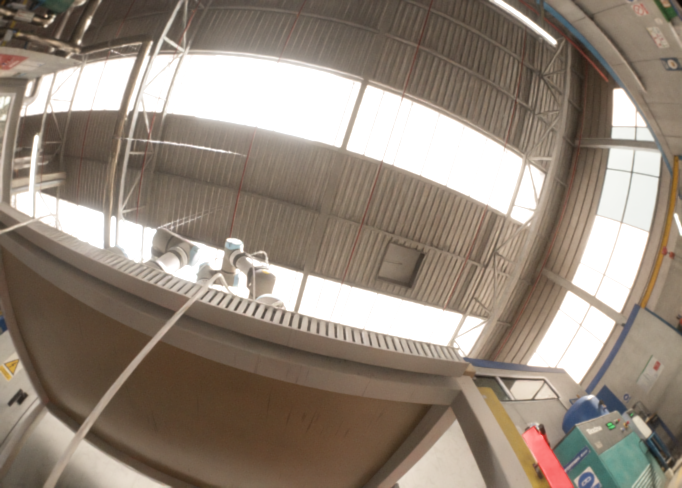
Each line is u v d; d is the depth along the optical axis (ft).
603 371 9.978
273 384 1.261
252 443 1.456
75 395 1.413
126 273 0.966
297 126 26.270
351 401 1.315
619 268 17.351
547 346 25.805
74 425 1.550
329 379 1.094
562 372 10.020
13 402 1.127
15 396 1.216
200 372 1.236
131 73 5.629
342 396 1.300
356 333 1.185
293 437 1.425
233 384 1.262
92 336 1.170
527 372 9.442
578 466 2.459
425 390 1.146
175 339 1.016
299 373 1.079
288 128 26.300
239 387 1.269
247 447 1.476
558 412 6.783
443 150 27.419
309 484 1.681
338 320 34.060
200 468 1.640
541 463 1.809
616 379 8.691
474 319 34.961
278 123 26.057
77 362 1.259
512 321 33.851
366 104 25.645
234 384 1.262
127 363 1.231
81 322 1.136
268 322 1.053
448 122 26.301
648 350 6.893
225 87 24.186
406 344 1.211
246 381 1.254
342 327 1.205
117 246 1.743
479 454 0.843
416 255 31.385
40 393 1.390
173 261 2.121
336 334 1.148
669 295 9.763
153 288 0.991
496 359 34.604
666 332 5.814
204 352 1.038
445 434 4.044
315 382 1.099
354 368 1.141
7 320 1.016
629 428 2.684
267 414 1.344
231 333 1.098
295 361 1.071
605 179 19.982
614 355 9.513
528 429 2.308
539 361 26.289
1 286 0.944
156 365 1.227
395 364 1.146
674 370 4.359
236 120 25.645
